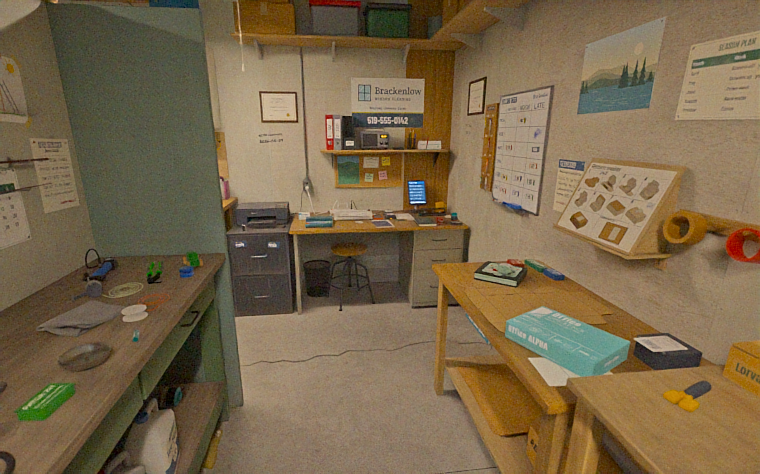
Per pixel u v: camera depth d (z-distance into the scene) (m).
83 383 0.897
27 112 1.405
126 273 1.595
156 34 1.599
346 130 3.453
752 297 1.082
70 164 1.636
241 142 3.384
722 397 0.884
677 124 1.294
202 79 1.666
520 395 1.904
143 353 1.023
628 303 1.532
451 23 2.533
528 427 1.697
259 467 1.744
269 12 2.839
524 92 2.233
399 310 3.288
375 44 3.140
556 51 1.944
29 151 1.412
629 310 1.528
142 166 1.730
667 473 0.686
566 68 1.869
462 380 2.038
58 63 1.582
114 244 1.806
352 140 3.284
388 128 3.515
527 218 2.279
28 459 0.688
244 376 2.394
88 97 1.629
